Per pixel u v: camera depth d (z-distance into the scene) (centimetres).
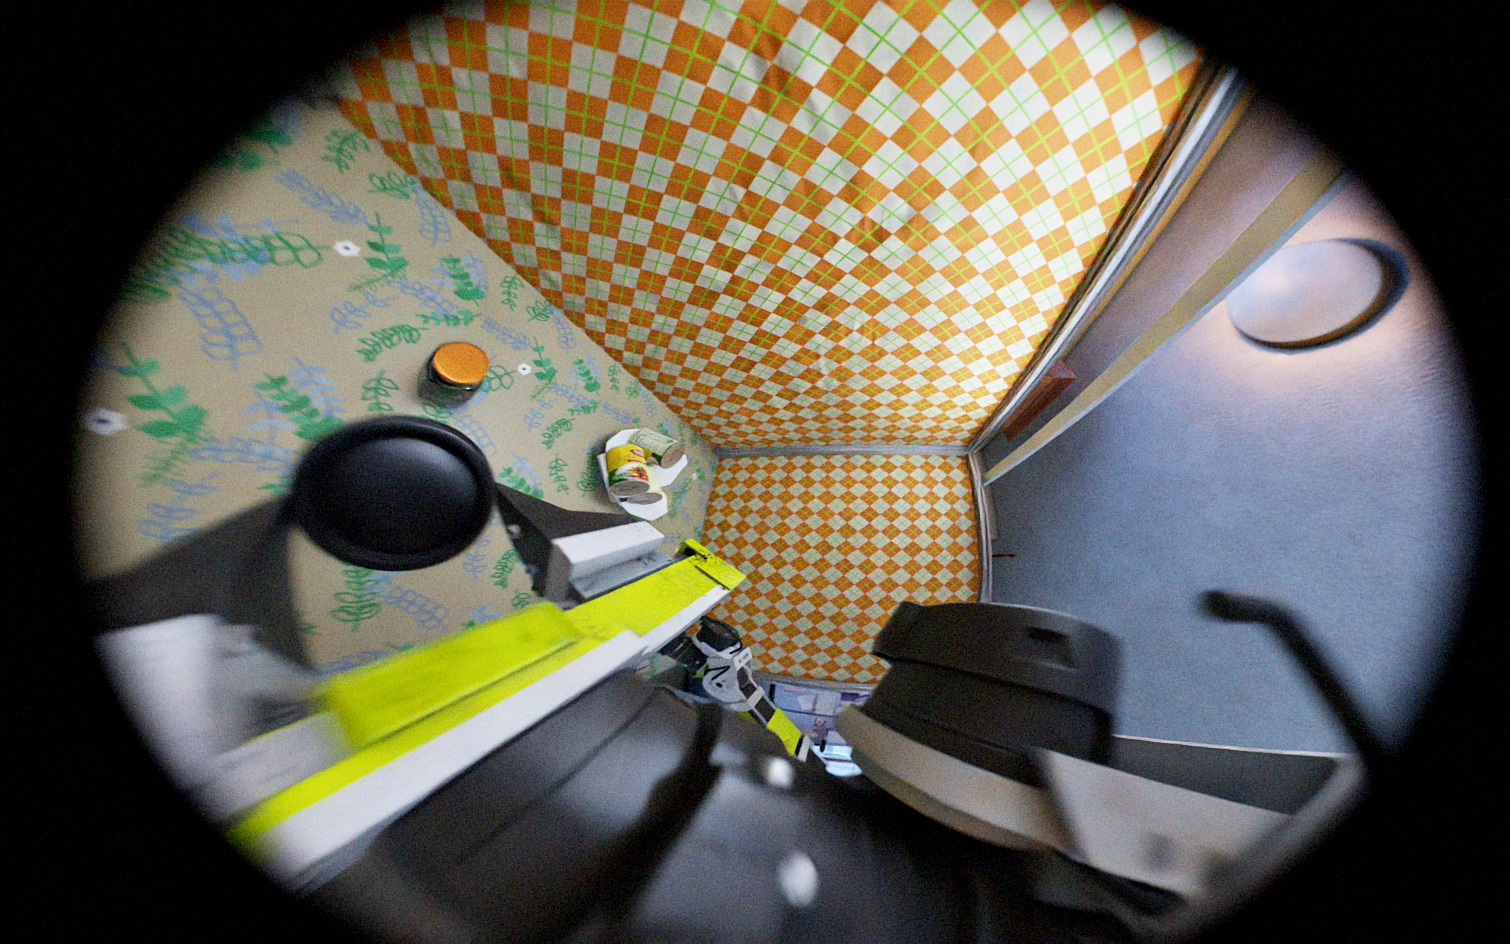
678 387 56.8
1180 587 27.2
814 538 76.0
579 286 24.8
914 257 19.9
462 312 15.2
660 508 57.0
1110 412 57.0
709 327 37.6
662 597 7.2
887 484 76.8
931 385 47.5
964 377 42.4
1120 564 52.4
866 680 54.1
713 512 87.9
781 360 46.3
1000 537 154.4
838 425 70.6
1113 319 39.6
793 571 73.4
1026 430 120.7
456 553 5.1
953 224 13.6
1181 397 27.3
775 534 79.4
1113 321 40.1
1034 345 28.5
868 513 74.8
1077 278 13.8
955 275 21.0
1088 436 71.7
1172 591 29.4
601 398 44.6
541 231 13.5
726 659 30.3
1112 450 59.3
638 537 8.0
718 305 32.4
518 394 27.8
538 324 26.7
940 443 72.8
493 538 25.6
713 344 42.2
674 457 52.5
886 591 64.4
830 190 12.3
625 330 36.8
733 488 89.7
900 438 73.6
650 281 26.3
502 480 27.4
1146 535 43.4
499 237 12.1
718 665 30.2
